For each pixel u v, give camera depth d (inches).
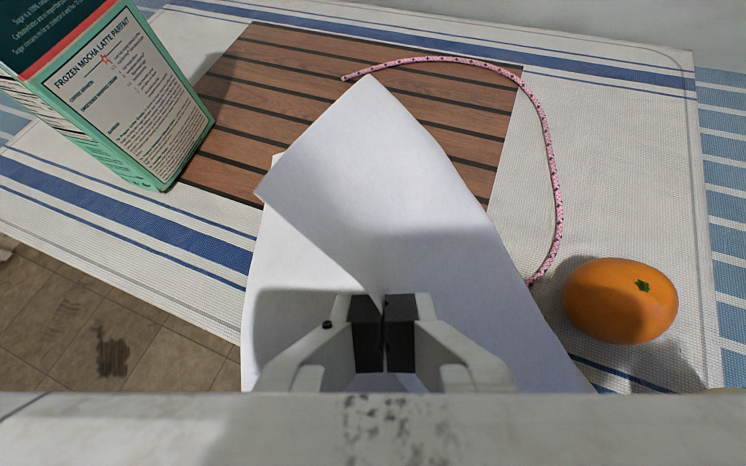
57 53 6.44
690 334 6.98
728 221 8.20
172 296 8.41
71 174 10.85
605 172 9.13
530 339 5.45
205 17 14.92
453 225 5.42
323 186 4.03
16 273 49.85
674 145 9.34
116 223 9.69
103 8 7.07
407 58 11.92
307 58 12.72
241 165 10.34
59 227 9.79
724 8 10.21
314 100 11.52
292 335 7.22
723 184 8.71
